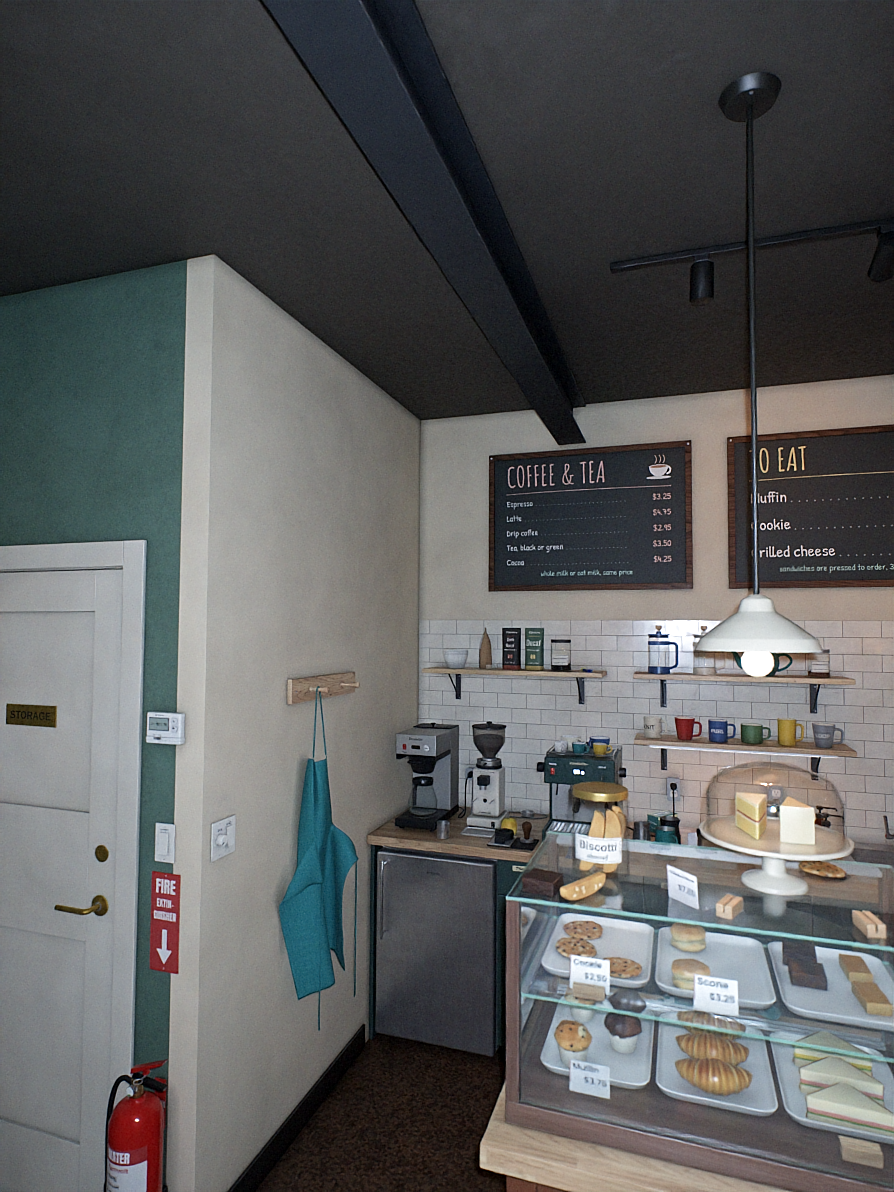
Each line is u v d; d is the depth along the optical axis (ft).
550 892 4.376
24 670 7.689
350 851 8.532
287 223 6.513
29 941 7.495
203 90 4.907
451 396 11.323
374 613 10.663
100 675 7.297
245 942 7.457
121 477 7.315
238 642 7.385
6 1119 7.486
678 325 8.638
